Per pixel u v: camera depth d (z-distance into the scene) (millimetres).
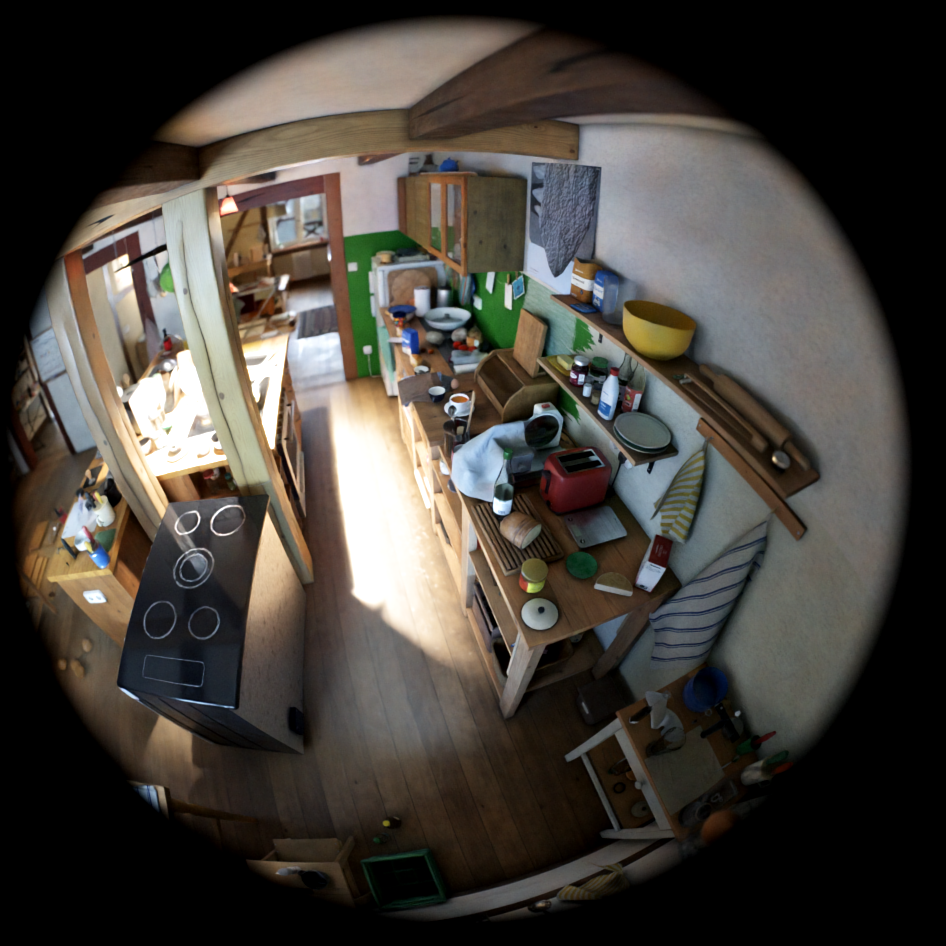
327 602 2333
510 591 1347
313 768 1547
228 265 6499
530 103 452
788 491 668
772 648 874
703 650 1109
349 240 3361
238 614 1277
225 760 1478
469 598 2151
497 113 573
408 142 1105
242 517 1632
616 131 1004
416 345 2596
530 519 1450
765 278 732
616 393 1312
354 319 3907
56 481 3055
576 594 1329
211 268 1180
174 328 3239
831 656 633
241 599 1326
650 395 1352
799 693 728
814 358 659
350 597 2369
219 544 1513
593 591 1334
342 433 3596
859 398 547
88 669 1632
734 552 978
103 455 1433
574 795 1452
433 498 2520
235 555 1477
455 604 2351
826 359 622
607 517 1557
